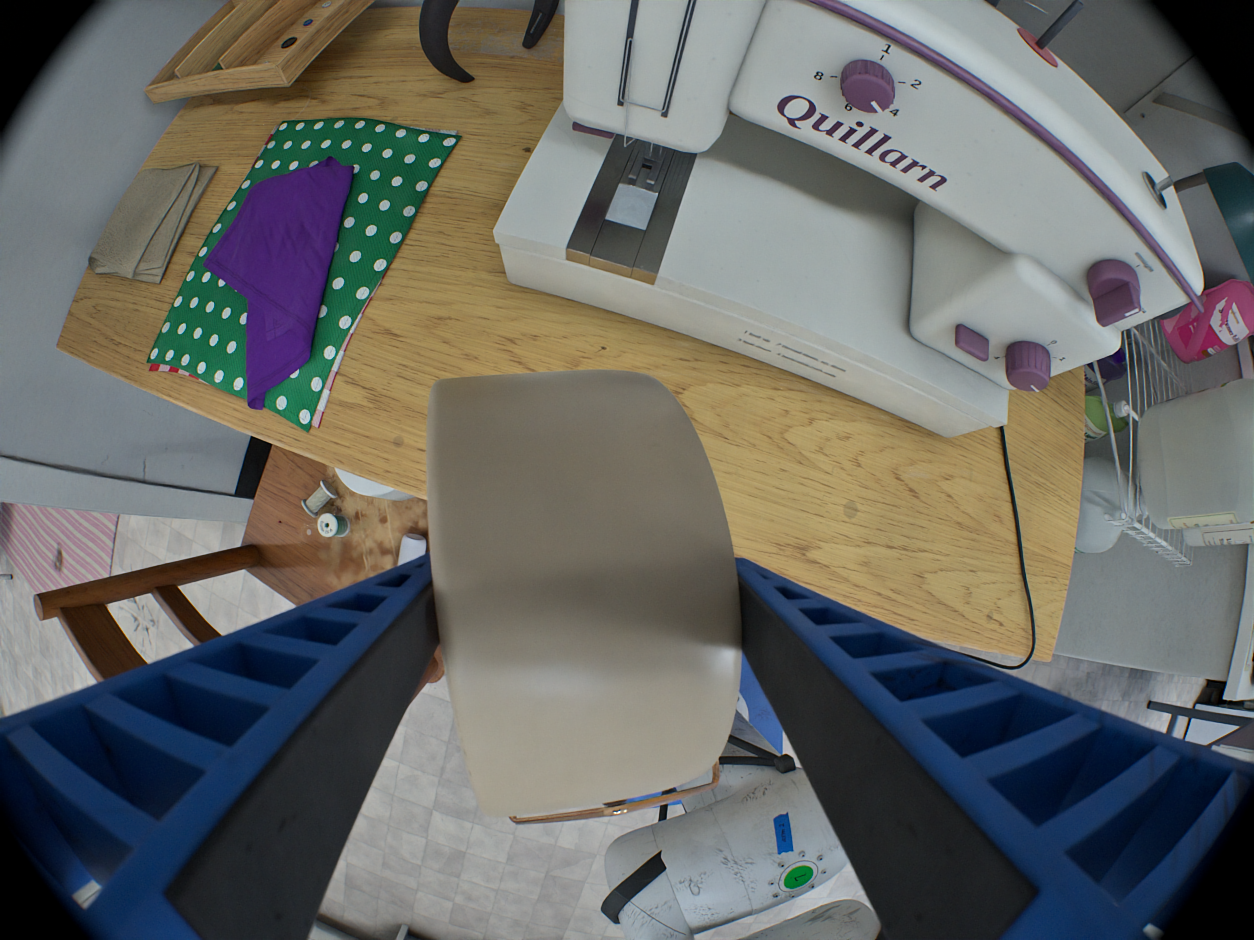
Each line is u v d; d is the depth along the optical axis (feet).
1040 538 1.365
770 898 0.793
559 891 3.307
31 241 0.780
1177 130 0.621
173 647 3.191
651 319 1.251
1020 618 1.327
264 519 2.058
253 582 3.366
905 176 0.642
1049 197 0.510
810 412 1.320
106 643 0.912
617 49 0.569
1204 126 0.472
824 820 0.862
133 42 0.727
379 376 1.228
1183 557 1.283
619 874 0.857
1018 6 0.709
